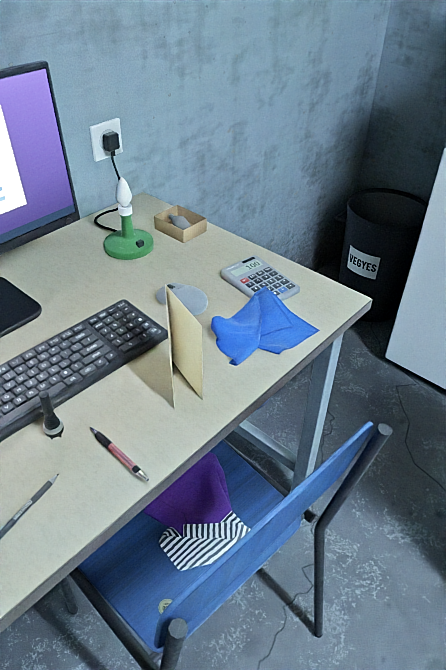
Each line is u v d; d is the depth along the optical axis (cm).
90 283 111.1
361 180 238.8
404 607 134.4
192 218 129.2
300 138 189.5
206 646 126.9
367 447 82.7
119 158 132.7
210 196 166.4
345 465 87.1
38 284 110.6
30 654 124.5
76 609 131.2
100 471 76.3
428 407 186.5
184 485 107.4
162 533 101.2
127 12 115.6
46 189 97.9
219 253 120.7
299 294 109.4
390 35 199.6
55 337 94.3
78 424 82.7
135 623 88.6
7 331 97.9
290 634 129.3
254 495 107.9
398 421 181.5
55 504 72.1
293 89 173.4
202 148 153.7
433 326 177.9
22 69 85.8
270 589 137.7
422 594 137.0
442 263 164.6
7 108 86.4
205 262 117.8
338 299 108.4
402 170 223.2
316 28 167.9
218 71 144.5
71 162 122.6
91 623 130.3
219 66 143.9
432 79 197.2
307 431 136.4
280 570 141.6
